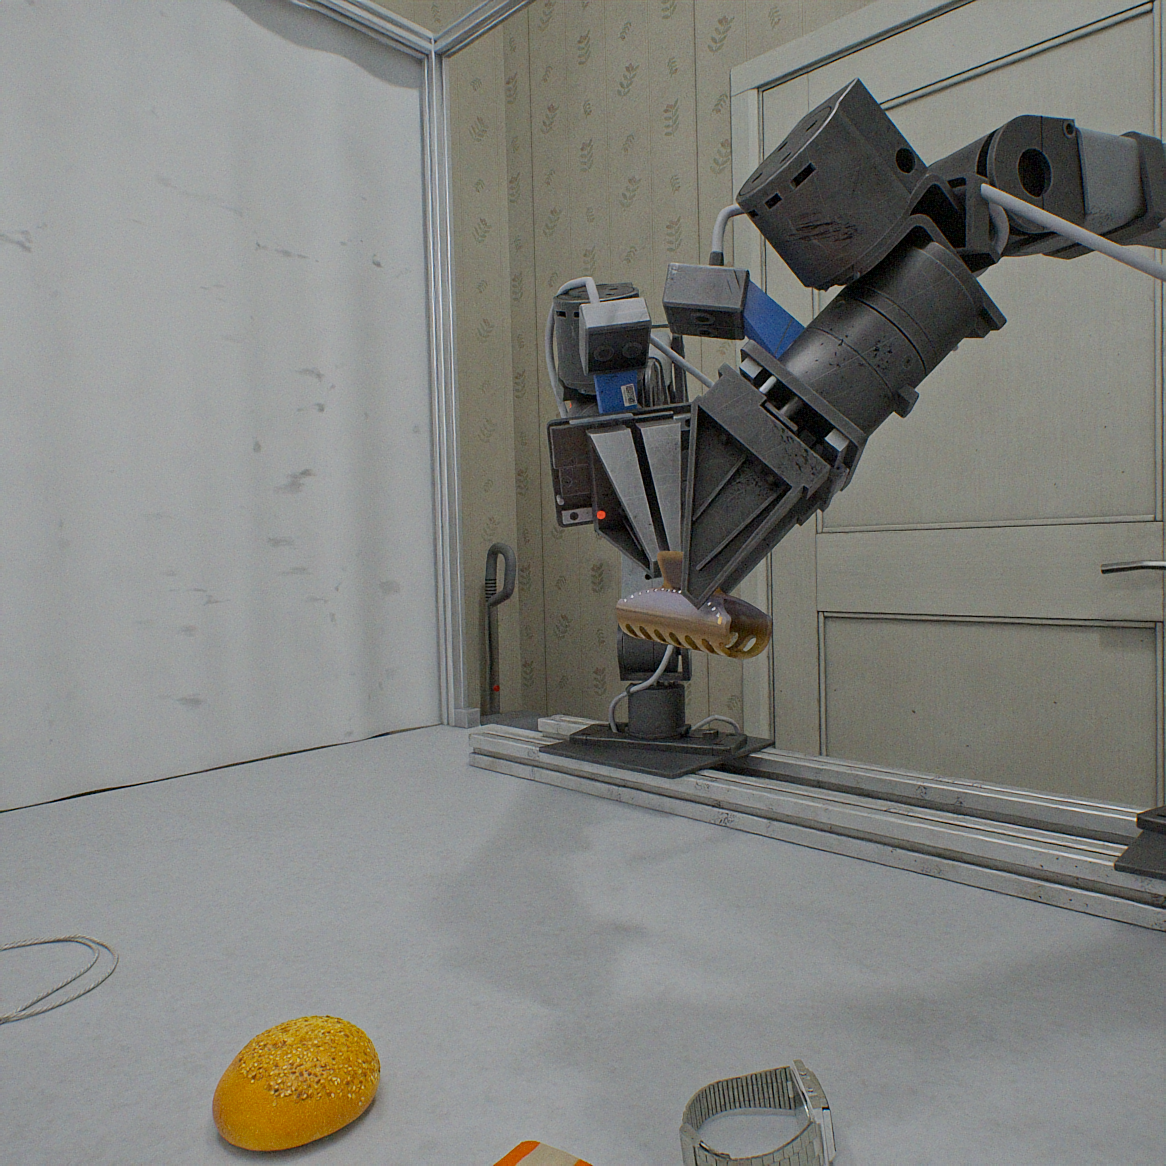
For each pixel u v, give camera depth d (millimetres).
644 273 2074
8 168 941
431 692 1354
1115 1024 473
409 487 1332
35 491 960
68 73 993
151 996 531
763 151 1852
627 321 533
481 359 2317
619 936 596
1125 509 1436
